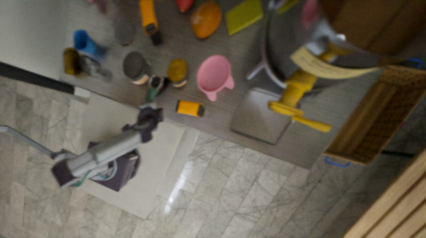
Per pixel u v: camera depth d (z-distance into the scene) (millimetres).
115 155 605
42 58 1206
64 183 595
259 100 889
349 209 1570
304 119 637
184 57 914
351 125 1272
